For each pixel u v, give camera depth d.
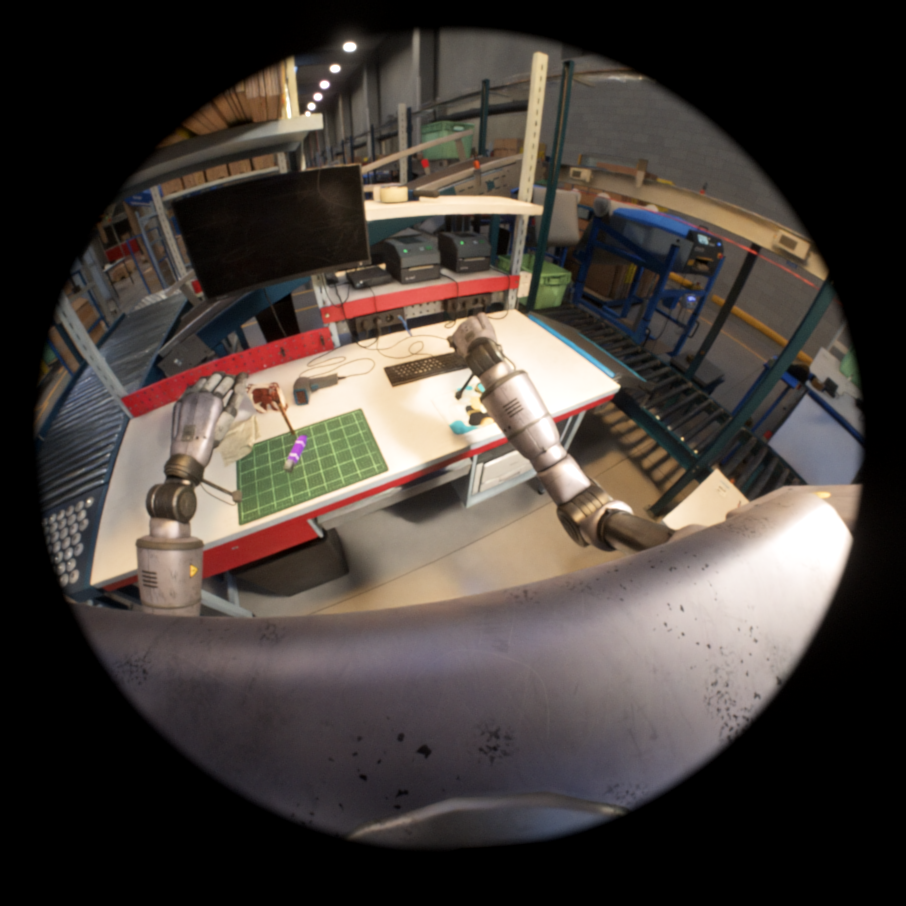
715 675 0.053
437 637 0.067
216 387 0.633
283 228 0.706
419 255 1.223
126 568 0.571
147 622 0.064
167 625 0.065
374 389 1.086
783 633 0.056
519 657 0.062
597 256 2.551
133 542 0.625
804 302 3.038
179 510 0.477
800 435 1.331
